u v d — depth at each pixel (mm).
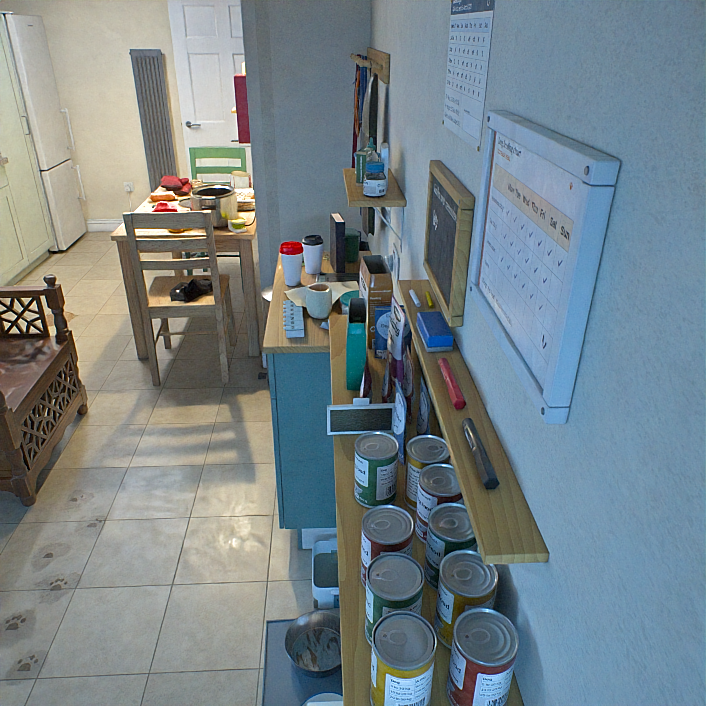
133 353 3612
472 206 929
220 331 3198
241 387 3278
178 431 2916
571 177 530
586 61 532
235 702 1744
